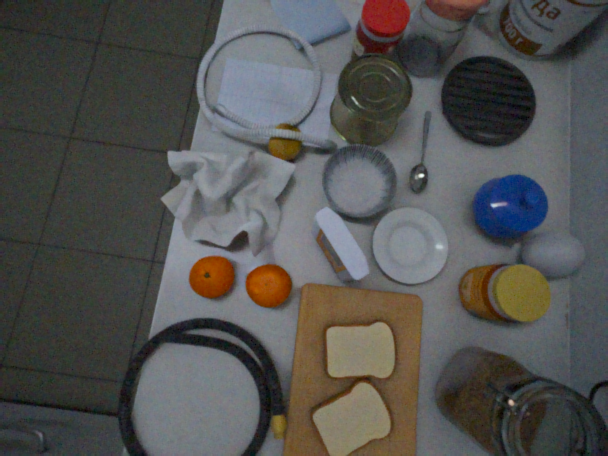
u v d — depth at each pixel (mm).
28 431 823
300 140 503
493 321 507
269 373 458
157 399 471
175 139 1328
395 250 516
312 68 572
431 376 490
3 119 1317
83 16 1410
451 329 503
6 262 1222
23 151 1297
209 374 480
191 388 475
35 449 823
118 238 1251
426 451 472
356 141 542
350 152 520
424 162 549
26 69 1358
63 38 1388
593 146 523
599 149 511
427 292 511
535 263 482
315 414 448
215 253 510
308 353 474
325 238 441
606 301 463
